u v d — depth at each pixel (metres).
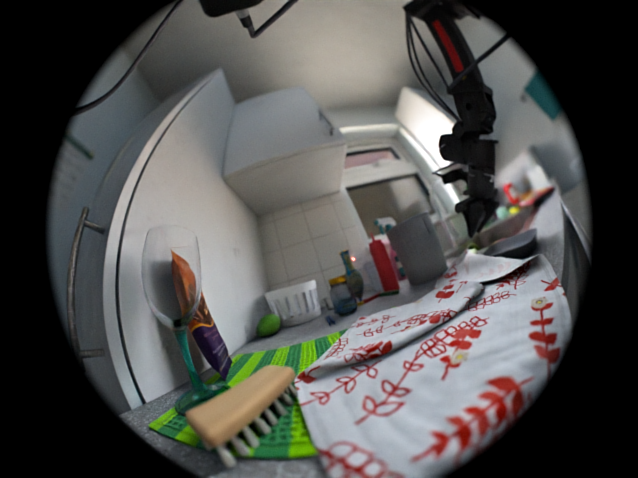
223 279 0.306
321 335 0.252
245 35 0.335
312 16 0.307
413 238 0.346
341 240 0.673
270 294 0.413
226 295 0.294
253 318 0.371
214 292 0.256
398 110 0.949
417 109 0.762
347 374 0.103
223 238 0.364
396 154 1.102
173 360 0.094
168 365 0.082
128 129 0.257
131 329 0.060
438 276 0.303
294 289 0.411
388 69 0.742
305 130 0.475
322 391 0.085
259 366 0.153
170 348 0.101
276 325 0.334
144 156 0.121
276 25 0.331
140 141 0.140
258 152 0.444
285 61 0.607
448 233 0.584
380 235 0.833
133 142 0.164
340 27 0.399
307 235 0.687
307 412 0.059
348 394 0.074
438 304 0.162
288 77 0.737
